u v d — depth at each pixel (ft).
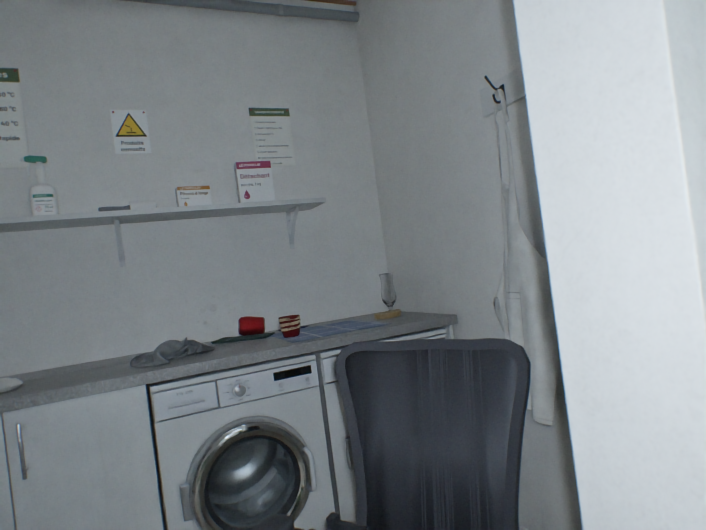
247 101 7.935
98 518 5.110
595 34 1.575
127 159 7.179
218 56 7.792
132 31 7.309
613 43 1.522
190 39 7.636
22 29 6.751
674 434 1.486
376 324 6.854
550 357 5.100
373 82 8.440
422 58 7.021
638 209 1.509
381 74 8.155
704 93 1.429
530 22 1.812
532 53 1.820
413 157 7.543
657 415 1.530
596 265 1.671
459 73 6.305
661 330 1.486
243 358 5.662
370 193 8.714
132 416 5.291
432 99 6.912
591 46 1.593
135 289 7.120
